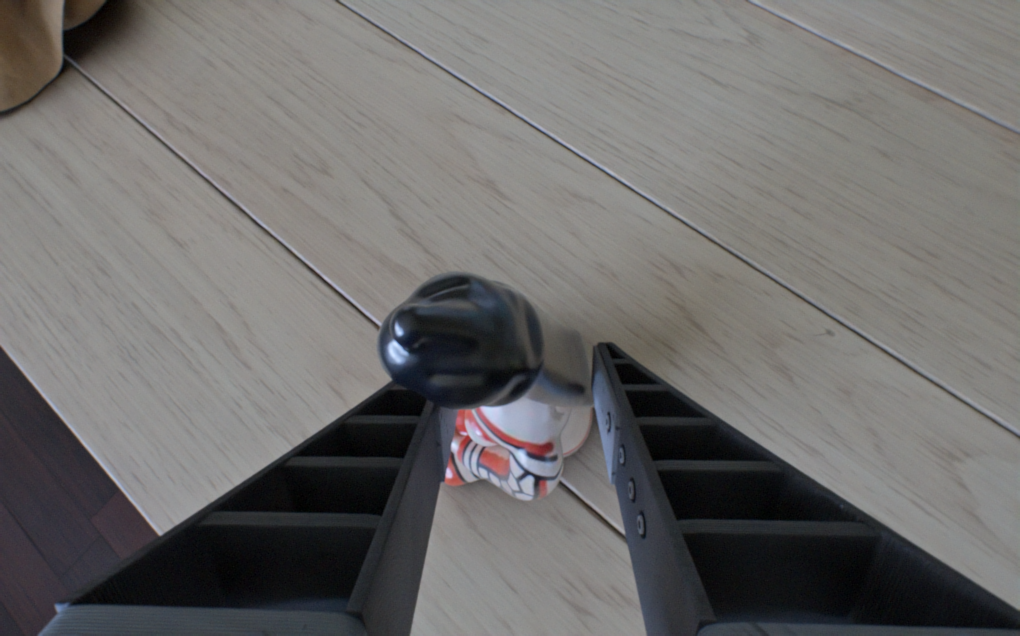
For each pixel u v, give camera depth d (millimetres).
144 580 63
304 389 230
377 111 271
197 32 300
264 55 290
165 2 310
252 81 285
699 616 52
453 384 80
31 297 258
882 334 213
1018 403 200
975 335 209
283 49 290
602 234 238
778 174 239
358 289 242
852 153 238
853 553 64
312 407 227
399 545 69
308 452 85
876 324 214
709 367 216
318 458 81
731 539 64
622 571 196
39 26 290
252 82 285
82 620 54
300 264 249
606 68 265
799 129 244
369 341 234
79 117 290
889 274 220
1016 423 198
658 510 68
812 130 244
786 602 69
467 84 273
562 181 248
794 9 265
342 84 279
